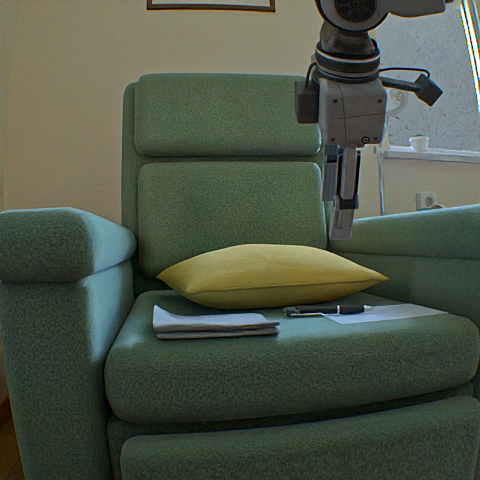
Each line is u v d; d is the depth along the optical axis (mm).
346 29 373
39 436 526
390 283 937
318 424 553
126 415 531
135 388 524
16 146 1560
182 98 1234
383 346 571
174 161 1271
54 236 502
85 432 536
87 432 538
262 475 509
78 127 1591
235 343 561
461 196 1800
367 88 400
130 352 538
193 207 1202
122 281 930
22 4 1549
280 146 1259
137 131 1218
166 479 494
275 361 550
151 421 537
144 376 527
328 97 401
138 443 510
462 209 674
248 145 1246
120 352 540
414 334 583
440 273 744
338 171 471
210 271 760
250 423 579
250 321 633
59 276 517
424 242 775
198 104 1237
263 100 1263
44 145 1575
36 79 1566
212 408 539
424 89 434
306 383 552
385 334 581
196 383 534
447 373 581
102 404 562
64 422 531
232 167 1235
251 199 1225
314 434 530
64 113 1583
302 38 1702
